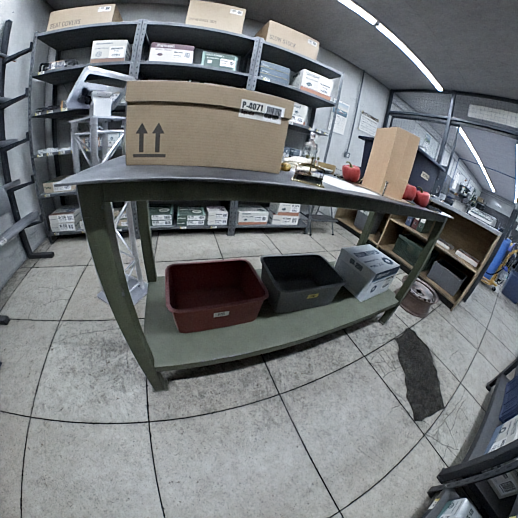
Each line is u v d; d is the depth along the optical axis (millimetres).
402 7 621
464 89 1194
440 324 1282
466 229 1605
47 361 585
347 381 863
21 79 600
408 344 1100
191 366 659
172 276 888
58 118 1181
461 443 426
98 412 513
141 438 491
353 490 382
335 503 344
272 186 407
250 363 919
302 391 808
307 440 594
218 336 778
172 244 1794
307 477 451
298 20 1235
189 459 472
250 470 472
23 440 238
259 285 874
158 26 889
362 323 1260
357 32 1181
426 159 695
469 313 1434
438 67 1125
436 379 827
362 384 845
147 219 814
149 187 320
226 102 377
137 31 834
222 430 604
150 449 465
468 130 2105
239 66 1586
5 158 701
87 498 203
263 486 418
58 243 1424
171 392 704
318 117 2207
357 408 724
